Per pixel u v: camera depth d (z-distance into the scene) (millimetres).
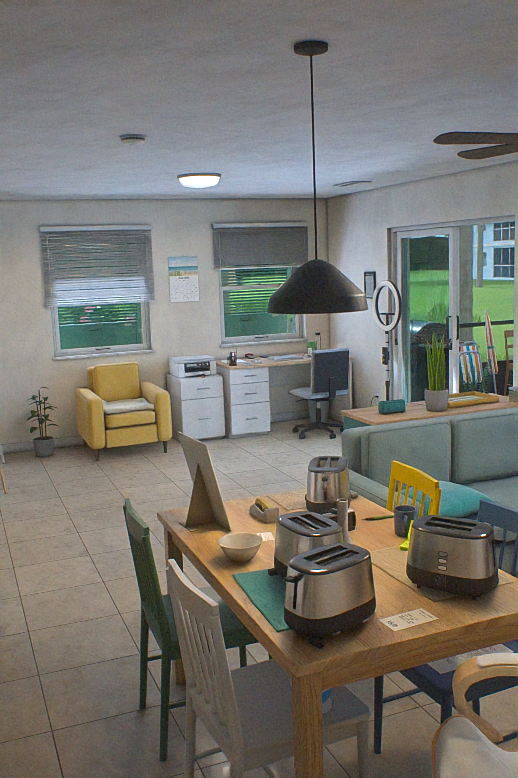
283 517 2458
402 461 4326
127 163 5118
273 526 2991
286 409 8710
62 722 3031
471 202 6228
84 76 2765
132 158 4894
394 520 2845
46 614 4002
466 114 3777
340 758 2751
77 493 6168
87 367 7821
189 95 3145
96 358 7843
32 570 4603
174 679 3298
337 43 2465
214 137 4209
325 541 2301
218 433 7852
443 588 2288
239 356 8416
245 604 2312
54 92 2994
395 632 2102
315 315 8691
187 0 2011
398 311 6815
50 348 7660
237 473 6592
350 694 2340
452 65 2796
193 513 3024
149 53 2501
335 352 7610
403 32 2366
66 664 3483
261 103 3356
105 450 7601
